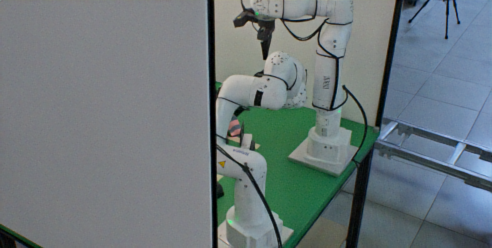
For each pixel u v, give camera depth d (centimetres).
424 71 425.8
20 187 138.1
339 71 155.9
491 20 531.7
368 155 205.8
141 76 94.7
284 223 156.4
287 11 156.3
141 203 112.0
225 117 139.8
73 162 119.2
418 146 330.7
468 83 408.0
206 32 82.6
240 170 133.3
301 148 188.0
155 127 98.8
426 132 295.7
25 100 118.5
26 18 105.2
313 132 182.8
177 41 86.4
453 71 426.6
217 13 220.6
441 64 438.0
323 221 235.0
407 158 276.5
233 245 144.4
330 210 276.9
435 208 279.3
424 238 259.7
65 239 137.4
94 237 128.9
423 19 531.7
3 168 138.5
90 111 107.4
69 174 122.3
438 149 328.0
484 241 258.4
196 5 81.1
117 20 91.7
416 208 279.2
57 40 103.0
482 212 277.0
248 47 219.7
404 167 311.0
